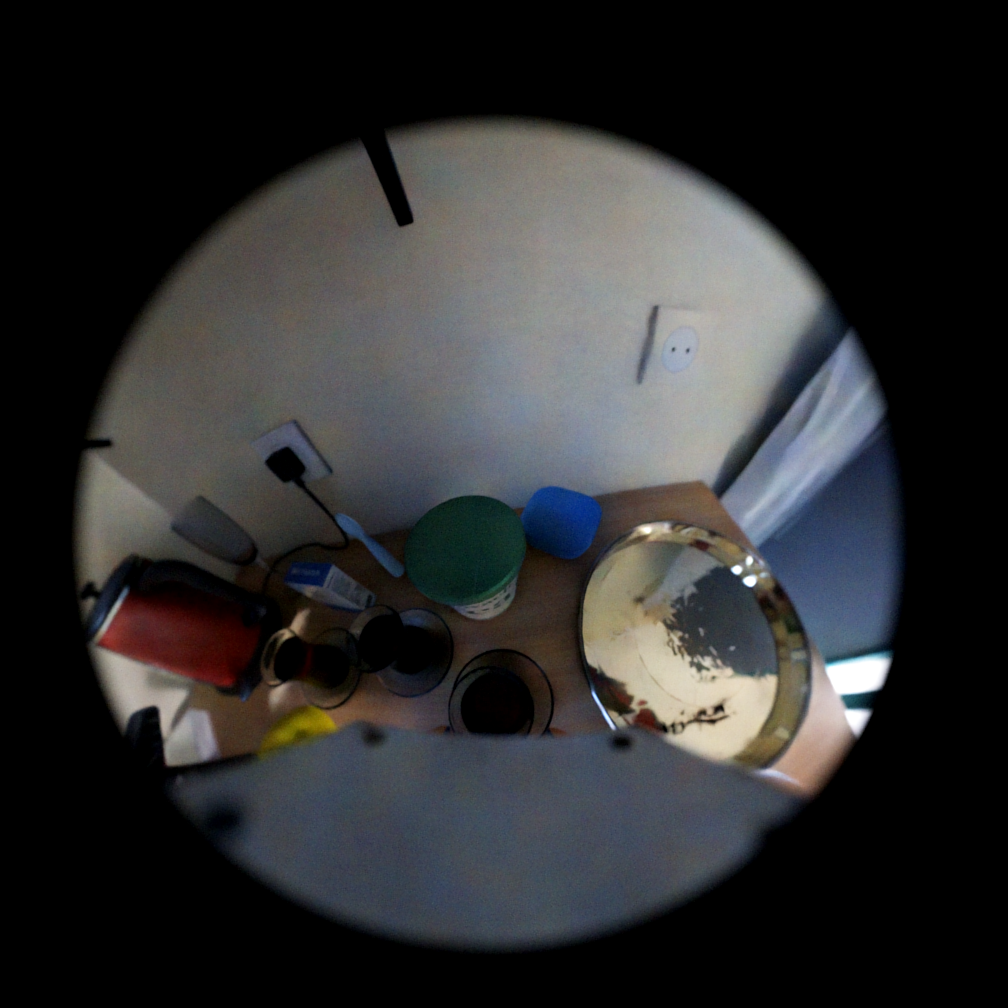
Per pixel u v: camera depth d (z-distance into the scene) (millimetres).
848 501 229
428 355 181
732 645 184
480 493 337
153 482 200
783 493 289
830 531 275
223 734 188
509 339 176
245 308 108
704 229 84
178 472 205
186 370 122
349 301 131
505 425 251
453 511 222
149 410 130
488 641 247
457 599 165
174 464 193
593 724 179
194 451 191
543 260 123
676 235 94
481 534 198
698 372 187
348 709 214
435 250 113
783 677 145
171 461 188
